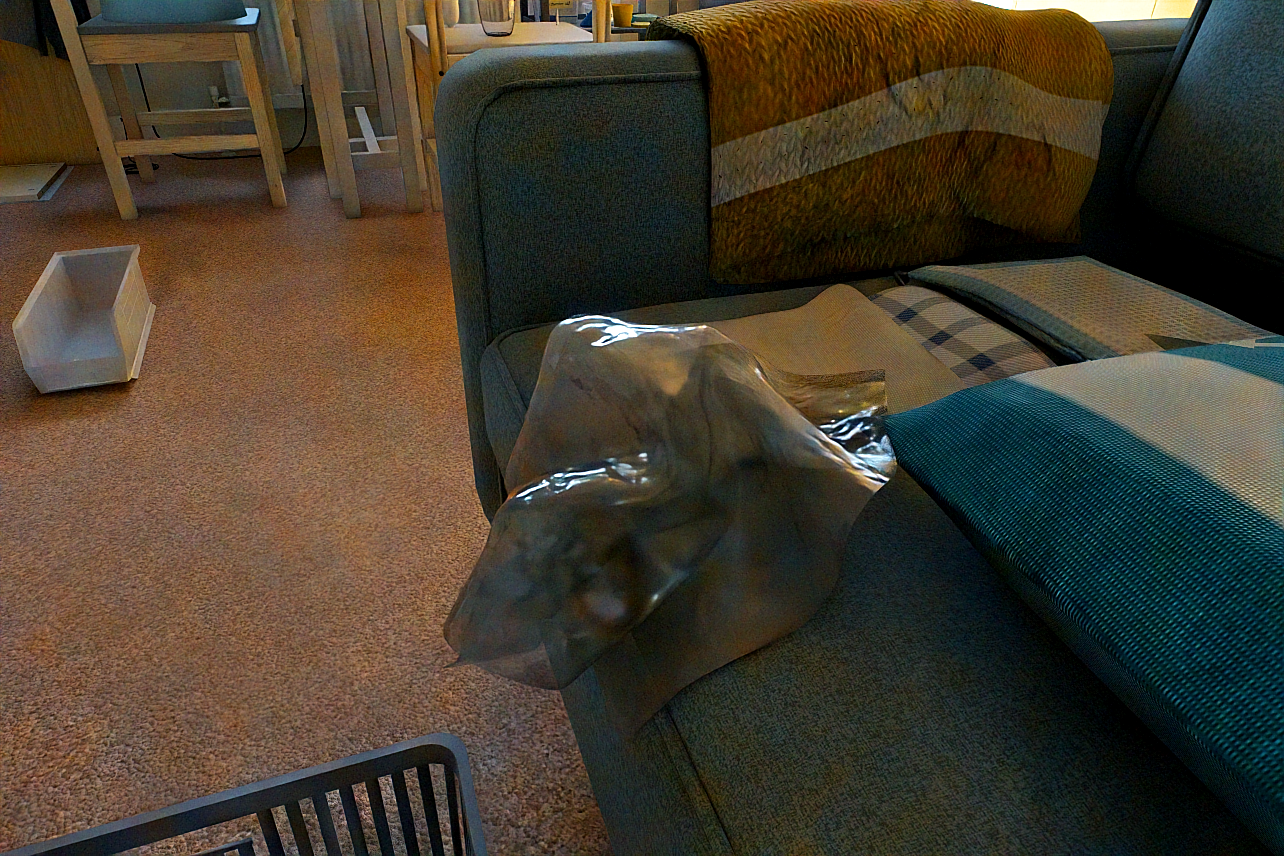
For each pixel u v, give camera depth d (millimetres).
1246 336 602
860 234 721
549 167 624
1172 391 325
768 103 648
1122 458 297
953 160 718
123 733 824
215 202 2318
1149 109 768
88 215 2205
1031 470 321
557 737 821
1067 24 749
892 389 501
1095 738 314
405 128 2147
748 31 647
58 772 787
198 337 1585
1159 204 753
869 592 366
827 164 680
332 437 1287
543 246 653
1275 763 230
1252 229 672
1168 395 323
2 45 2462
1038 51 725
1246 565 253
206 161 2693
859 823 283
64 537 1079
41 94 2530
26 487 1171
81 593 991
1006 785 297
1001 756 306
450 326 1638
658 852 336
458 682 878
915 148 692
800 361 548
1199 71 703
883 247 752
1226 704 244
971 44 672
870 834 280
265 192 2406
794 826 286
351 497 1155
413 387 1425
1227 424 300
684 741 329
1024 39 718
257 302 1730
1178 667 257
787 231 702
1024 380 360
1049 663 340
